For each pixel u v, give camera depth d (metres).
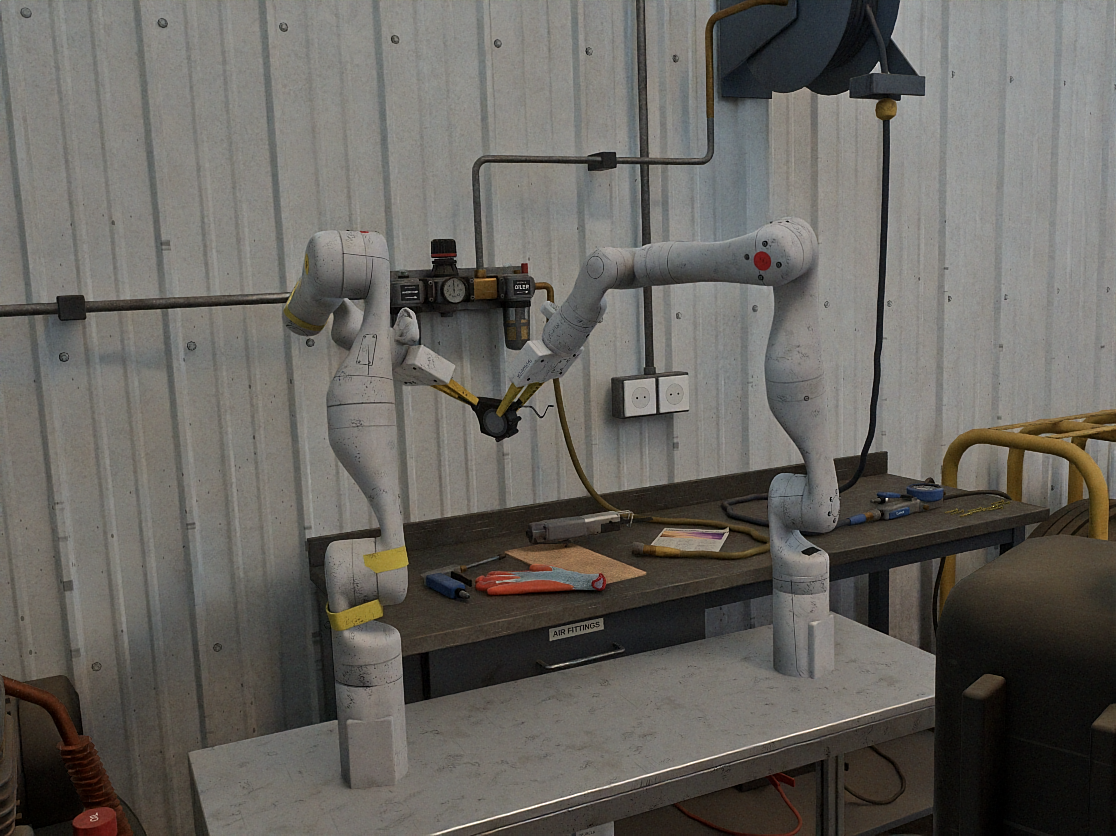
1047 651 0.173
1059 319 3.155
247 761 1.477
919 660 1.751
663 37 2.402
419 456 2.257
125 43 1.905
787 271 1.504
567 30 2.305
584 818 1.360
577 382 2.416
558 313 1.806
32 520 1.922
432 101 2.182
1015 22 2.932
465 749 1.488
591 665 1.784
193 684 2.090
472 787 1.378
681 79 2.453
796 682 1.679
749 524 2.322
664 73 2.413
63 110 1.868
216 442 2.058
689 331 2.543
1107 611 0.170
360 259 1.377
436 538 2.228
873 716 1.559
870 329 2.811
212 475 2.062
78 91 1.879
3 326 1.866
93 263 1.921
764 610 2.751
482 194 2.257
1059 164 3.052
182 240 1.987
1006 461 3.118
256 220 2.046
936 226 2.880
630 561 2.067
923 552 2.259
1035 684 0.175
